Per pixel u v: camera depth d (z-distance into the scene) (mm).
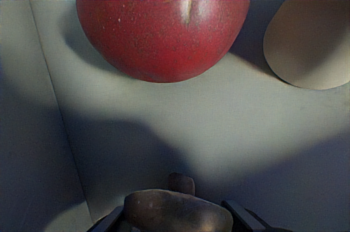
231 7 66
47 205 91
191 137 112
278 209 96
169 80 90
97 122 126
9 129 90
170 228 65
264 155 102
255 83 109
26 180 87
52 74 141
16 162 86
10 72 106
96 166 122
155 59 73
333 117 97
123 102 125
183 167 110
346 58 71
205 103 113
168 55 71
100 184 119
